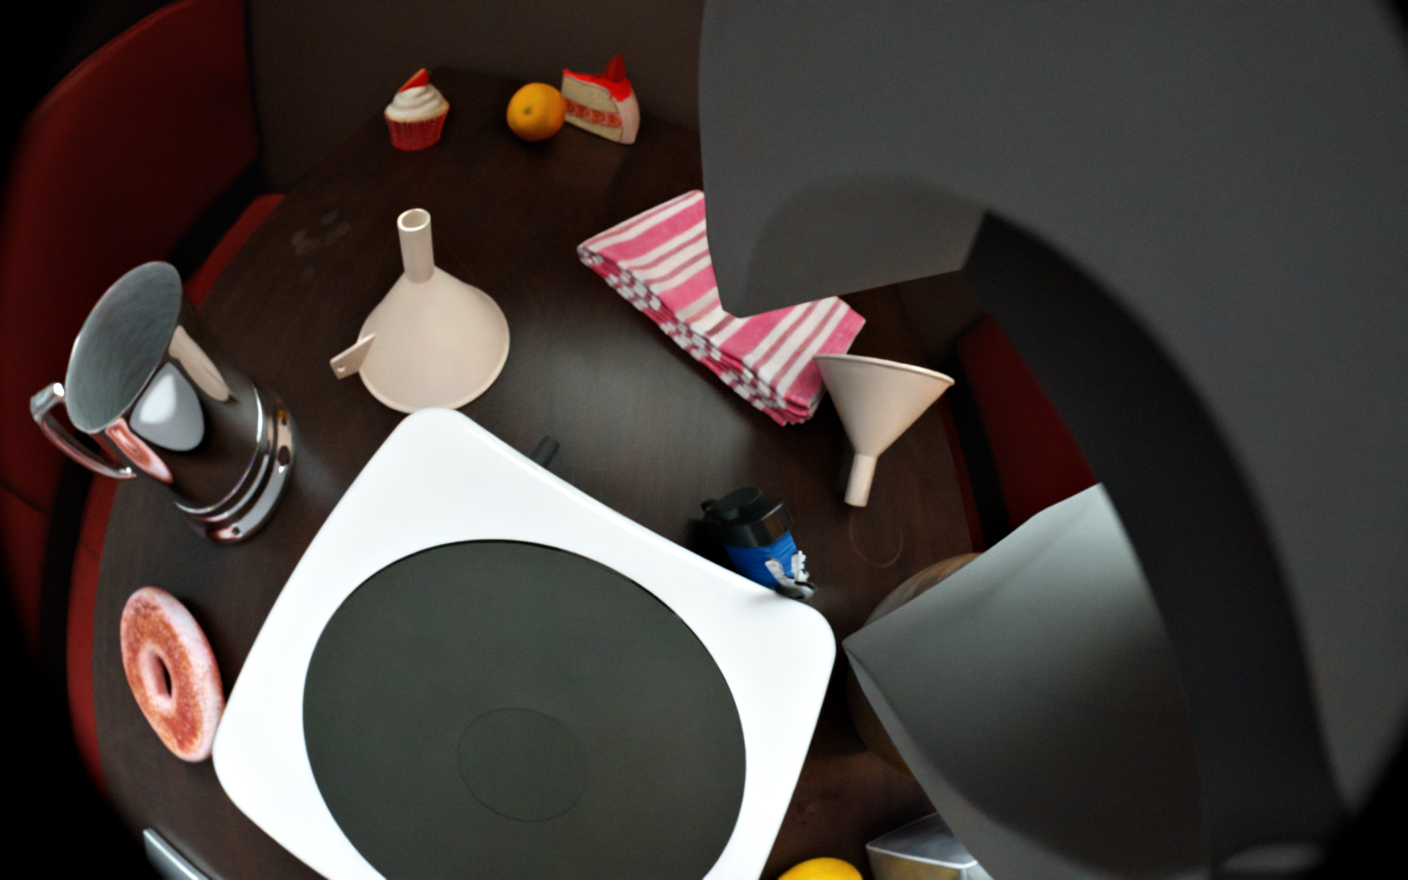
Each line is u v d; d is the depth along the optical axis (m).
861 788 0.200
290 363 0.185
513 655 0.131
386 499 0.147
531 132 0.366
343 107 0.417
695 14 0.420
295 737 0.069
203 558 0.101
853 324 0.411
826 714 0.225
